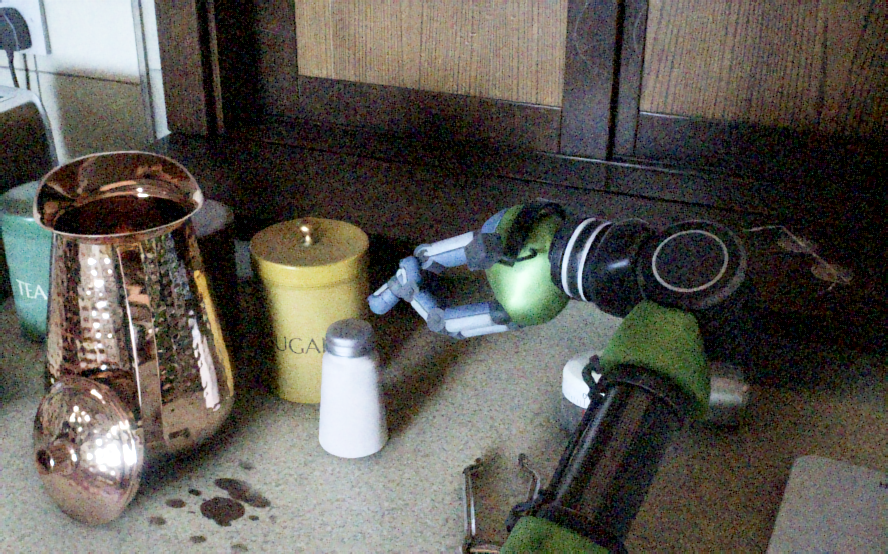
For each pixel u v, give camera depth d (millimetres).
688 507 837
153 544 793
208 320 851
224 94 1285
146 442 830
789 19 1120
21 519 817
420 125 1292
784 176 1184
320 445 905
